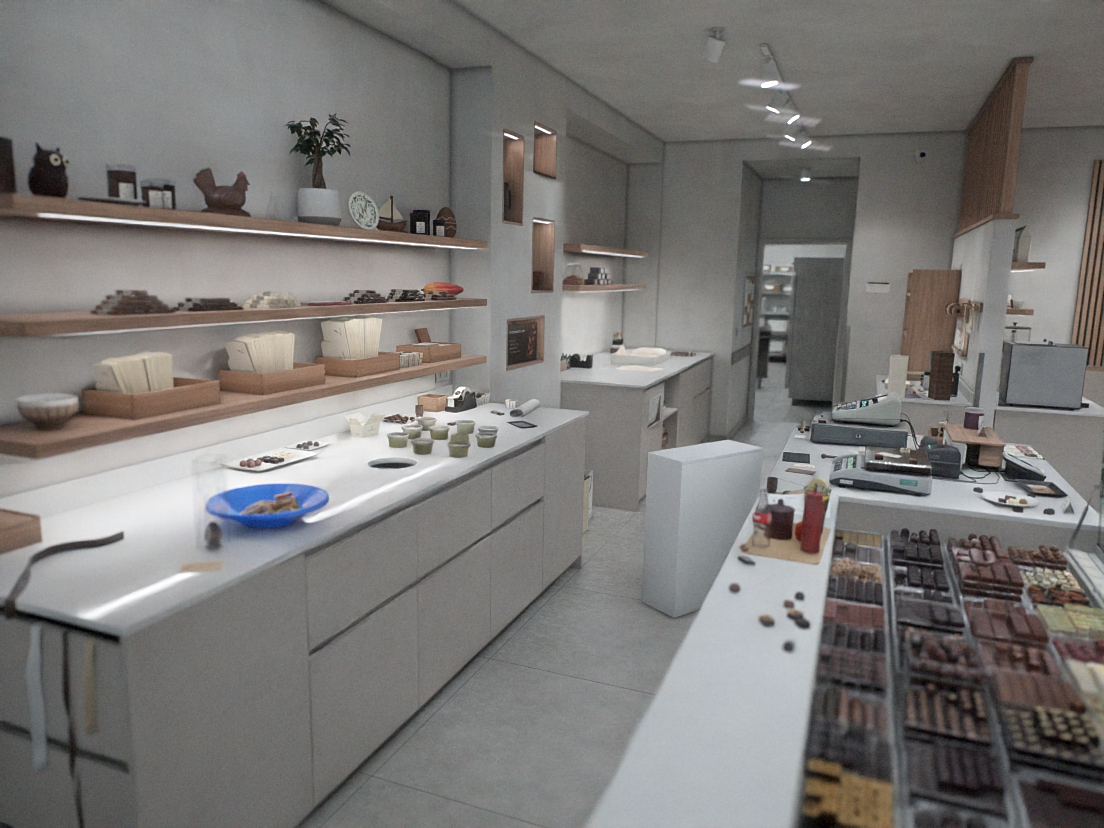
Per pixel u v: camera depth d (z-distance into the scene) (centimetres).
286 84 320.4
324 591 232.6
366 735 260.1
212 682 193.6
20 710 186.2
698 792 124.1
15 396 227.7
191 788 189.9
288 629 218.8
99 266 249.3
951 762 148.3
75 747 180.1
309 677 229.6
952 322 633.6
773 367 1506.0
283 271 328.0
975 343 515.5
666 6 390.9
